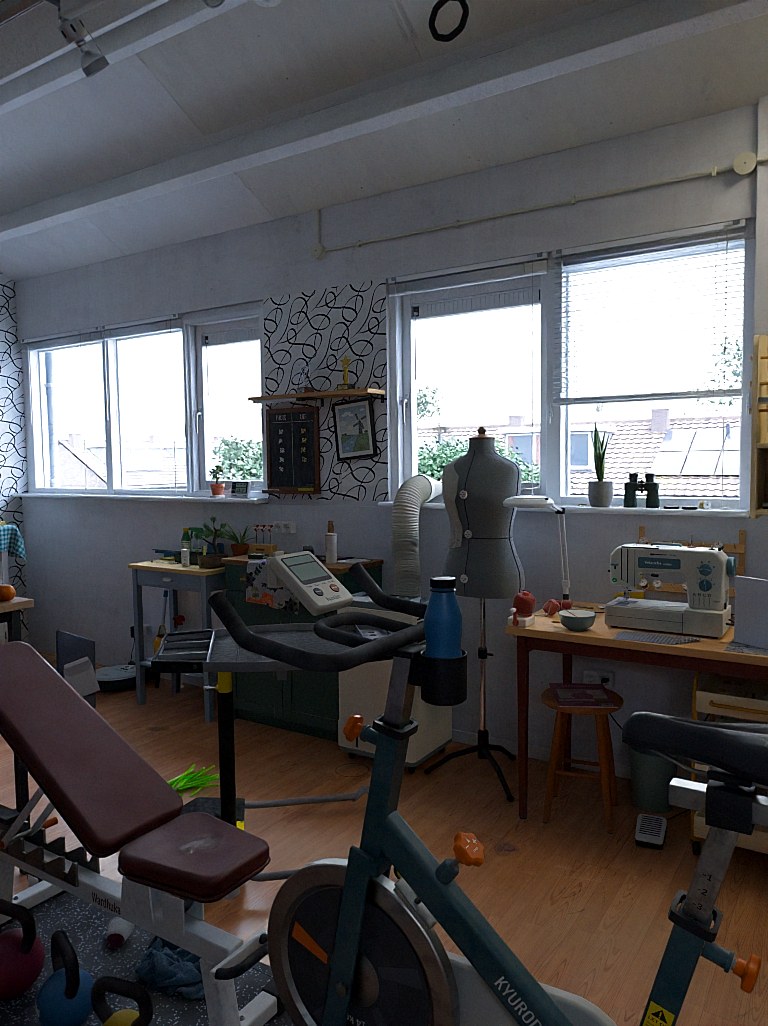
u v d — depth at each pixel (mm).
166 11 2965
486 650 3176
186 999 1906
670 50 2700
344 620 1492
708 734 1090
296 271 4015
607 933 2163
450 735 3477
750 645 2460
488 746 3209
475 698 3574
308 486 3991
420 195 3583
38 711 2004
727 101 2817
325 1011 1496
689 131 2928
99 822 1775
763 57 2639
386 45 2968
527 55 2768
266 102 3372
